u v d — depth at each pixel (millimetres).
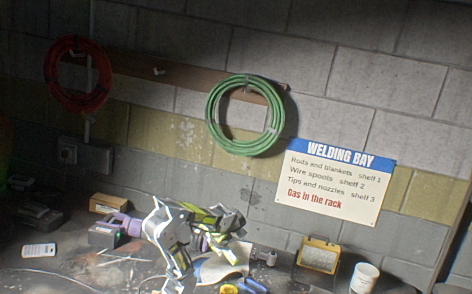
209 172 1789
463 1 1378
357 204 1674
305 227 1764
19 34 1797
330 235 1749
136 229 1680
